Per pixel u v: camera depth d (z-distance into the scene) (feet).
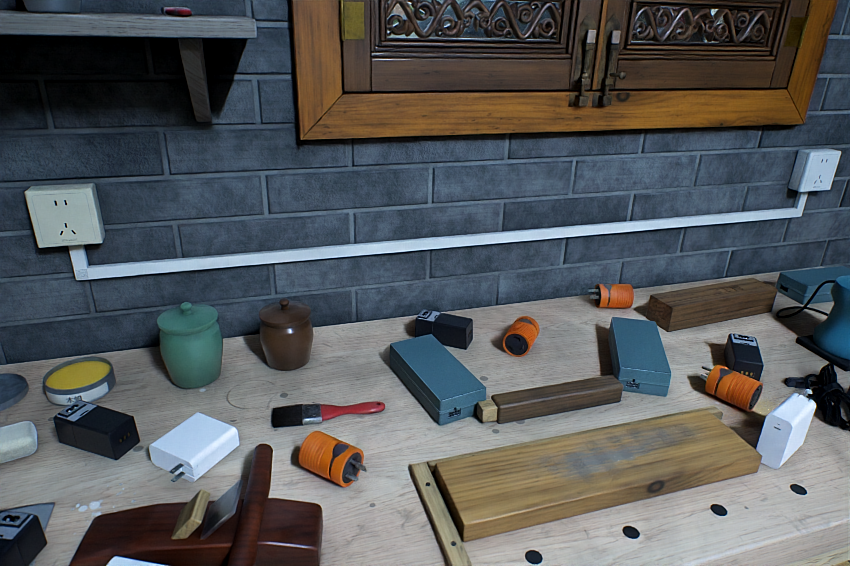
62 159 2.895
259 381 3.002
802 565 2.675
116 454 2.443
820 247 4.735
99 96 2.838
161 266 3.203
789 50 3.816
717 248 4.416
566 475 2.312
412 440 2.620
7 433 2.451
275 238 3.371
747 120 3.936
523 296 4.054
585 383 2.878
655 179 3.997
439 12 3.112
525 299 4.069
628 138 3.807
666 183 4.037
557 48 3.390
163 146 3.021
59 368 2.927
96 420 2.469
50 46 2.701
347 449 2.326
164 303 3.327
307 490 2.331
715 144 4.027
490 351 3.331
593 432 2.560
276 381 3.006
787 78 3.898
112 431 2.413
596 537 2.159
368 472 2.431
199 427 2.502
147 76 2.877
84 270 3.093
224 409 2.785
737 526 2.224
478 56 3.243
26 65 2.702
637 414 2.837
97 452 2.466
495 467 2.346
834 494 2.389
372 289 3.689
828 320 3.380
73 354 3.290
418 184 3.501
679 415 2.687
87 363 2.981
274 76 3.047
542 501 2.188
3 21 2.090
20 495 2.267
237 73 2.981
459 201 3.632
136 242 3.154
